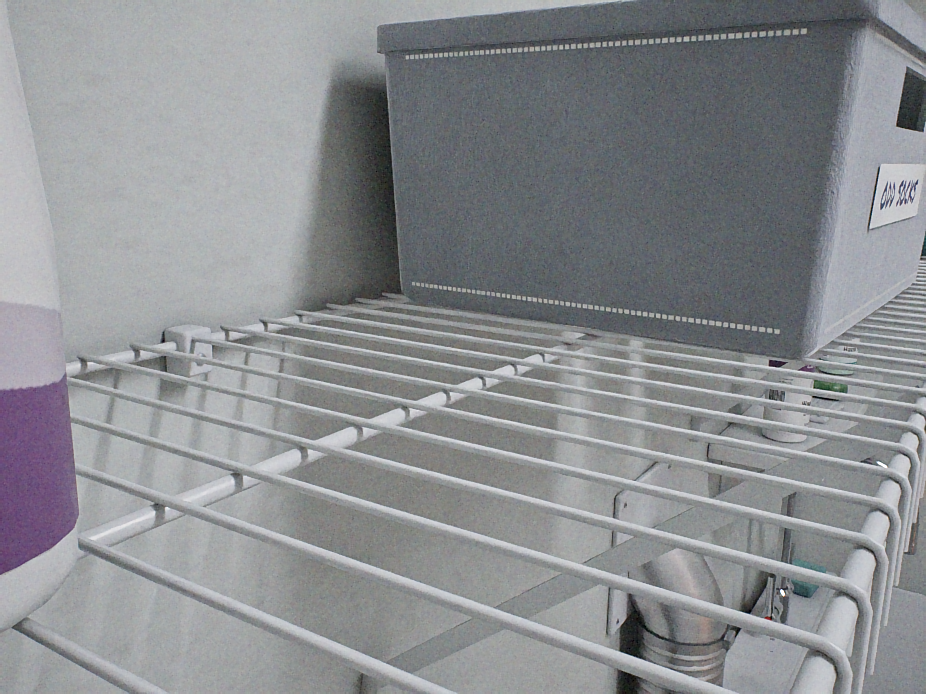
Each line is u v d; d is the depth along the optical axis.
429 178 0.449
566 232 0.408
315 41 0.447
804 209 0.341
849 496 0.216
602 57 0.377
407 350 0.556
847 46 0.320
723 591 1.436
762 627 0.155
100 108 0.348
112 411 0.373
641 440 0.974
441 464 0.611
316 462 0.494
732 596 1.502
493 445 0.674
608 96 0.380
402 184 0.461
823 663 0.148
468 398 0.631
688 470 1.155
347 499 0.207
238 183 0.415
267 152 0.429
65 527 0.152
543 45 0.393
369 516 0.545
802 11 0.323
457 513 0.640
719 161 0.357
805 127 0.334
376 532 0.554
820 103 0.329
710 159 0.359
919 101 0.557
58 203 0.338
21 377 0.138
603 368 0.847
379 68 0.493
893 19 0.337
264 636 0.476
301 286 0.463
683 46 0.355
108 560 0.176
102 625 0.383
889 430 0.357
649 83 0.367
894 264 0.482
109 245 0.360
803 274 0.347
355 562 0.174
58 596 0.362
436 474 0.223
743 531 1.505
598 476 0.225
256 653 0.473
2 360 0.134
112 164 0.356
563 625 0.850
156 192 0.376
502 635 0.735
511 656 0.756
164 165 0.378
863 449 0.364
